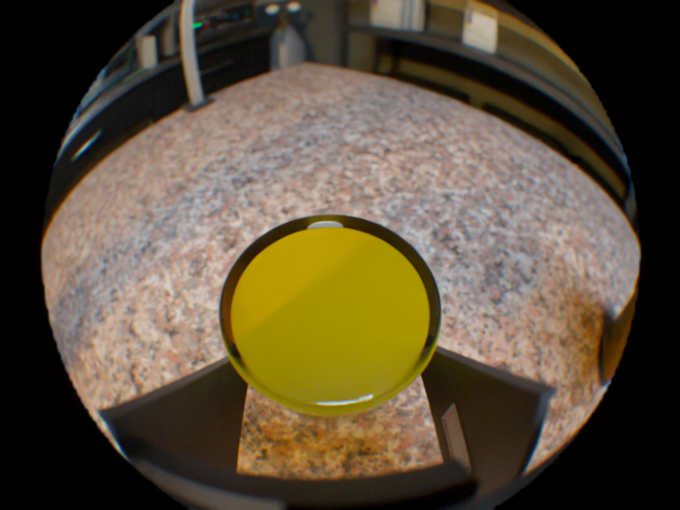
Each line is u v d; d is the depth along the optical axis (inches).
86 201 10.97
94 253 8.51
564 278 8.23
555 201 11.32
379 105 16.85
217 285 7.94
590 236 9.84
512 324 7.19
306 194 10.61
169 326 6.94
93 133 19.56
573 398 5.15
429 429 5.46
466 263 8.66
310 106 16.46
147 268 8.20
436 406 3.01
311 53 45.81
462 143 14.02
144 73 21.08
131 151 14.11
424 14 28.09
